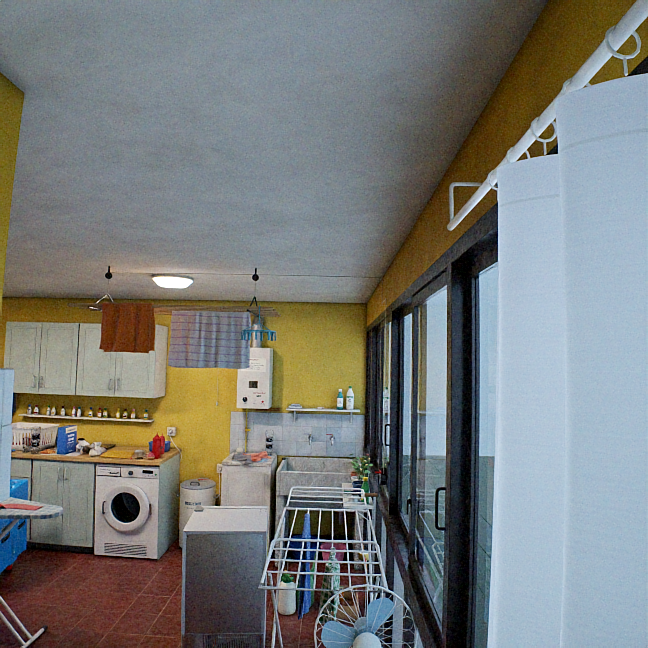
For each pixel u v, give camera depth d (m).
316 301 4.635
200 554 2.529
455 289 1.306
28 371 4.388
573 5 0.613
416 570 1.753
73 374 4.376
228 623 2.512
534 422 0.459
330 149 1.259
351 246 2.350
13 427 4.416
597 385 0.329
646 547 0.302
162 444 4.310
